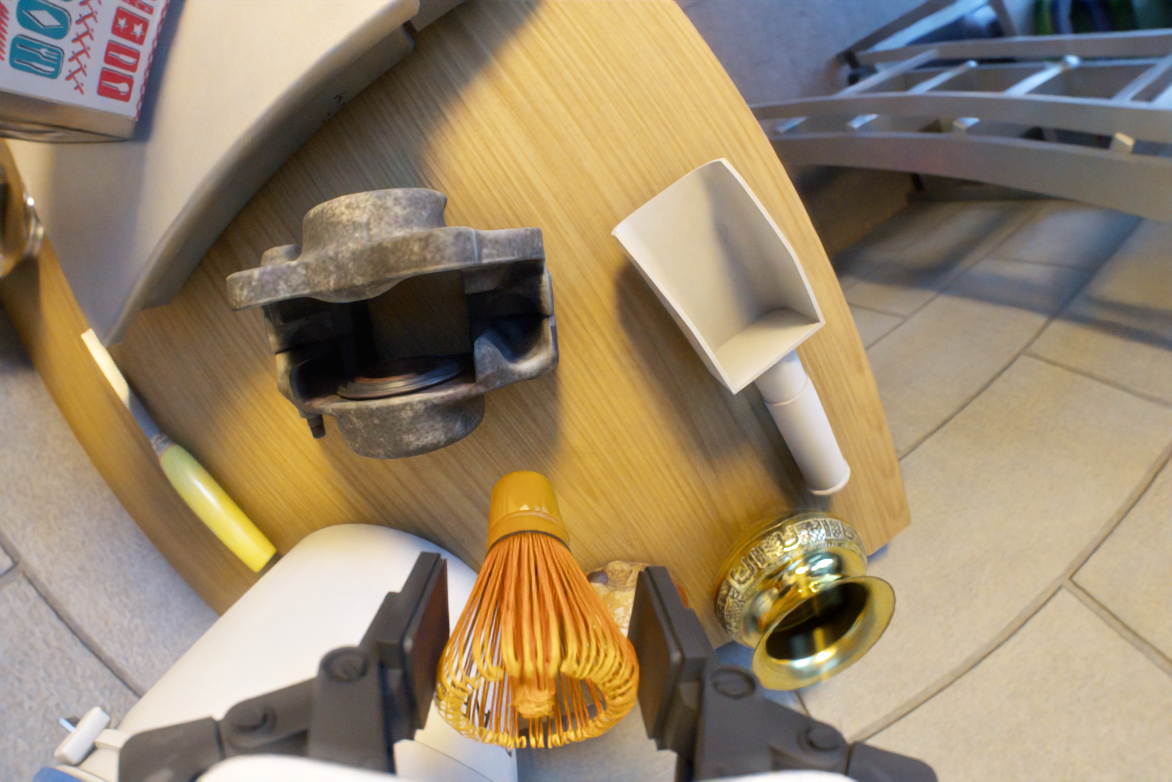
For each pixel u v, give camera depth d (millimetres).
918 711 224
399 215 156
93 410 246
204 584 308
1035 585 223
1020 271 501
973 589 266
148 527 287
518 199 224
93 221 138
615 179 223
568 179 222
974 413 401
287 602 190
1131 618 142
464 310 243
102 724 87
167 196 141
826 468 253
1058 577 210
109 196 135
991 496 315
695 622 101
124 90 102
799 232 235
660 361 258
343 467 272
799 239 236
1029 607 215
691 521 297
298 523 286
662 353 257
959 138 371
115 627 218
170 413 252
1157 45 181
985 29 537
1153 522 164
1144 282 284
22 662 131
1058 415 305
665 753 326
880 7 818
